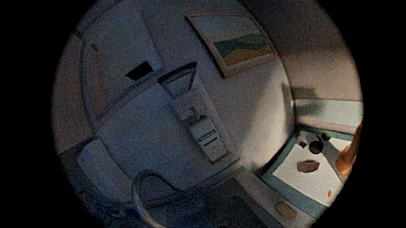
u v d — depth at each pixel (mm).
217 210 257
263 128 456
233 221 193
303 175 211
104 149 207
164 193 310
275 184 307
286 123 552
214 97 357
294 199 134
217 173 380
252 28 393
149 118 286
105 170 149
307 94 407
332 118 193
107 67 200
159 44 276
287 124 561
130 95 264
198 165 351
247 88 402
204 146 268
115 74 221
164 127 304
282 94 506
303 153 327
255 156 460
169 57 296
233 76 376
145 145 284
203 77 339
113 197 123
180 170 329
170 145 313
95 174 105
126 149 258
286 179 283
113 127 237
